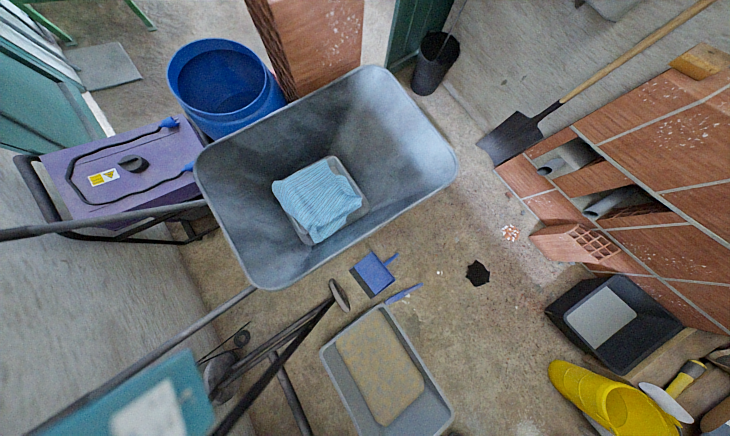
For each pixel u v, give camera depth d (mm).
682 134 721
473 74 1255
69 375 576
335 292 879
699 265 862
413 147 673
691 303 946
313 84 658
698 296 918
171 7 1474
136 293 796
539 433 983
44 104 1041
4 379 514
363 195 838
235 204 643
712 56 671
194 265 1074
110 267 776
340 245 588
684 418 863
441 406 876
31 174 707
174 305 894
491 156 1325
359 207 824
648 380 932
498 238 1198
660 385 931
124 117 1260
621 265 1041
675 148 743
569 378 958
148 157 761
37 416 520
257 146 680
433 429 827
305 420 691
